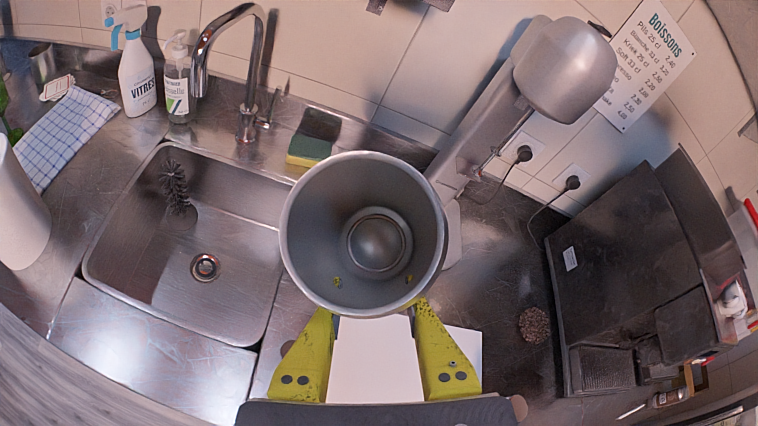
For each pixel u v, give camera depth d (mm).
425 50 531
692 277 361
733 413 370
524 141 653
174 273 592
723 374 727
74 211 388
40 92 444
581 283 643
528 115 405
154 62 548
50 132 417
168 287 570
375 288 213
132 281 537
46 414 564
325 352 120
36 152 381
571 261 698
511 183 778
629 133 572
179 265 607
